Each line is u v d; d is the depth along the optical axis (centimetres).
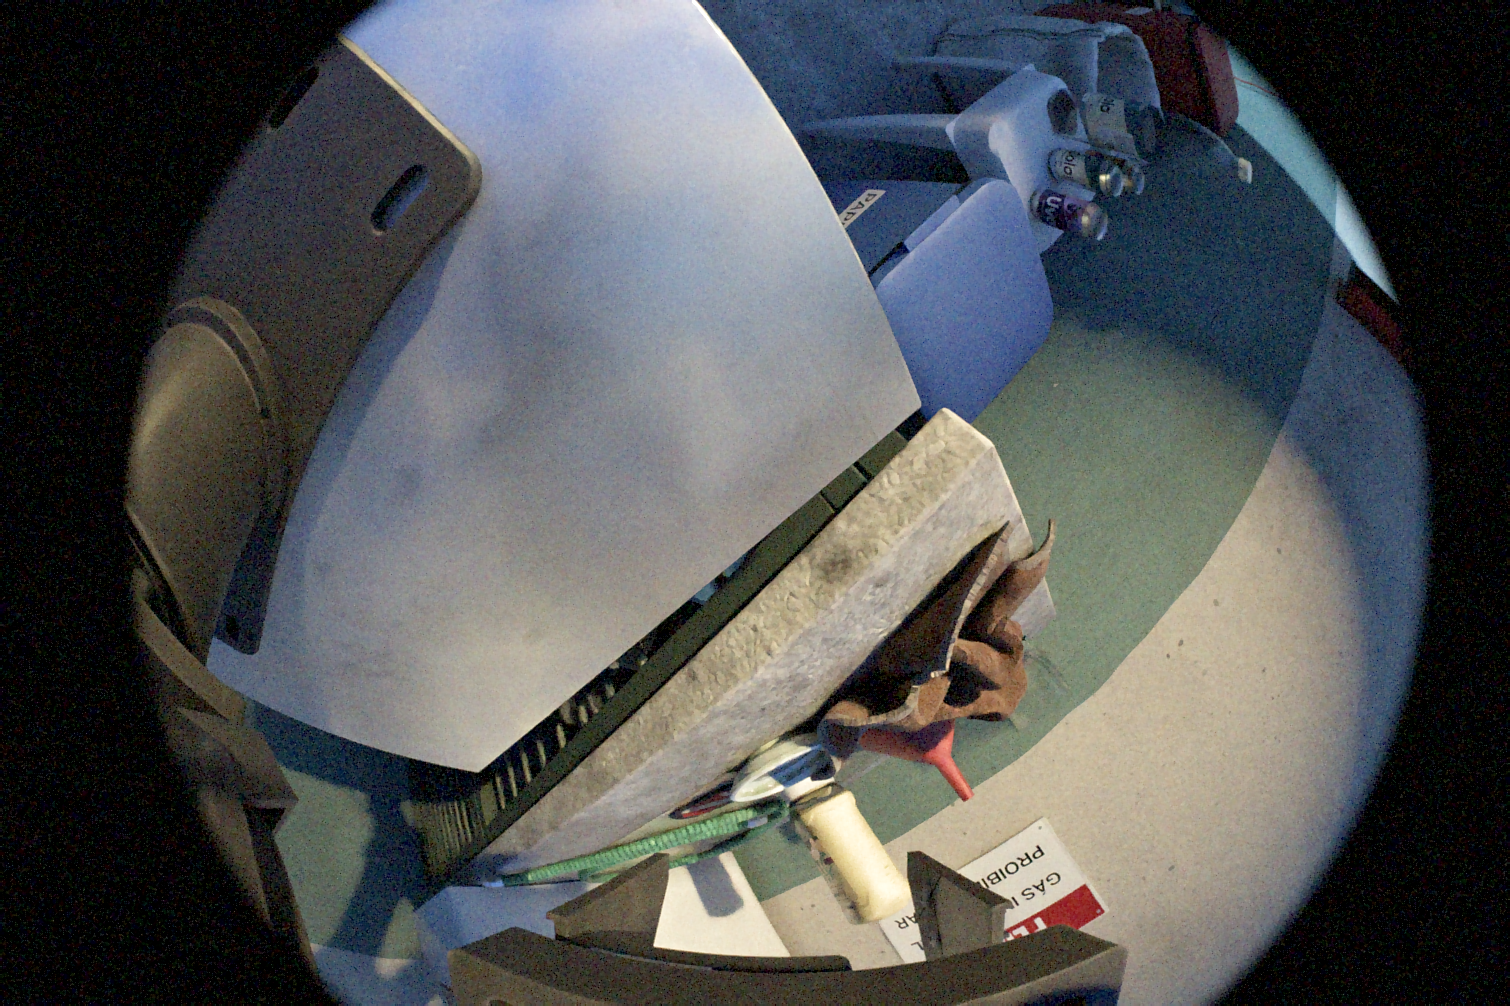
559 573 14.1
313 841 39.5
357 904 37.1
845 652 23.7
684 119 7.2
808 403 14.4
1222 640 37.0
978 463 17.8
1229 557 39.3
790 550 24.1
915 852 11.8
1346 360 24.2
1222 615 38.0
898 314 47.5
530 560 13.2
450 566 11.7
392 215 5.4
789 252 10.7
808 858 61.5
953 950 6.7
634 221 8.5
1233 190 40.9
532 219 7.3
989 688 27.2
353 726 13.1
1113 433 55.9
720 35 5.8
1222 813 27.3
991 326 54.4
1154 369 53.0
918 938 44.7
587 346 10.0
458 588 12.3
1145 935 25.1
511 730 18.6
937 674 24.3
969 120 43.8
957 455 18.3
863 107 69.0
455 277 7.2
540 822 27.6
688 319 10.8
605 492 13.0
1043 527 59.4
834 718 24.0
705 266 10.0
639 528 14.5
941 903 8.2
